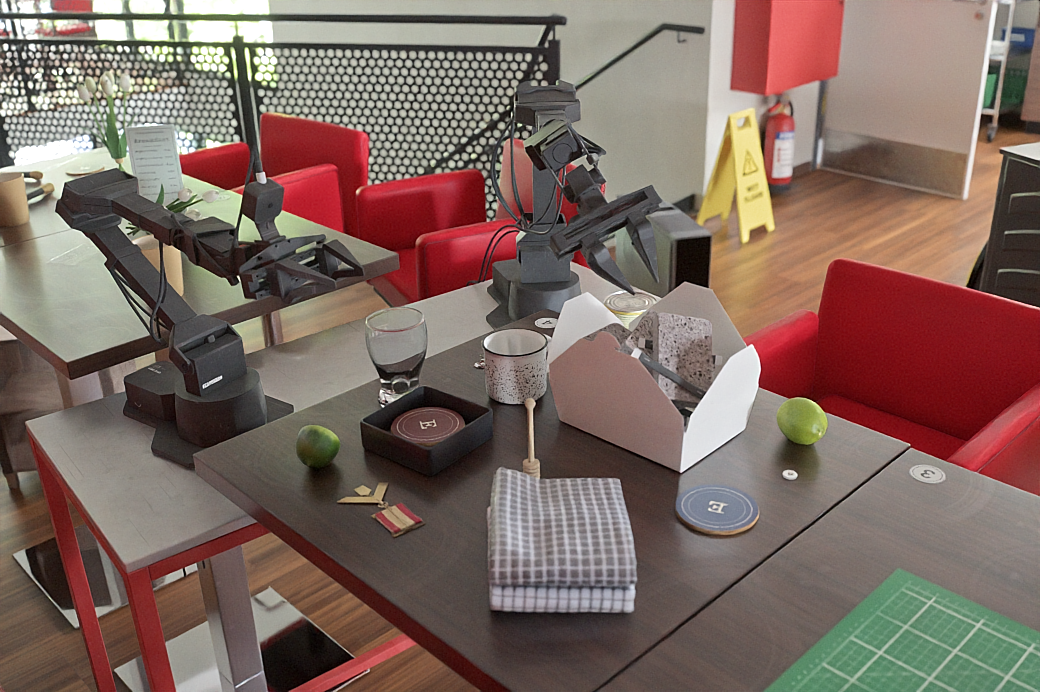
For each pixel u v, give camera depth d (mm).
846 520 1158
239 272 1270
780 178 5682
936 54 5472
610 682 939
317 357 1780
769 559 1098
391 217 2562
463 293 2026
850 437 1322
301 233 2114
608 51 5667
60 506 1649
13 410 3092
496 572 996
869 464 1263
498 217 2714
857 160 6018
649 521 1167
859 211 5484
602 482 1134
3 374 3260
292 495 1233
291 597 2699
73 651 2525
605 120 5842
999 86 6610
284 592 2718
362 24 7188
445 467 1279
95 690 2402
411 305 1978
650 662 961
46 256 2030
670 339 1248
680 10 5239
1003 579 1055
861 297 1808
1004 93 7060
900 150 5797
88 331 1690
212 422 1478
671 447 1241
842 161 6094
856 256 4873
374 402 1442
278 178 2631
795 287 4542
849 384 1851
